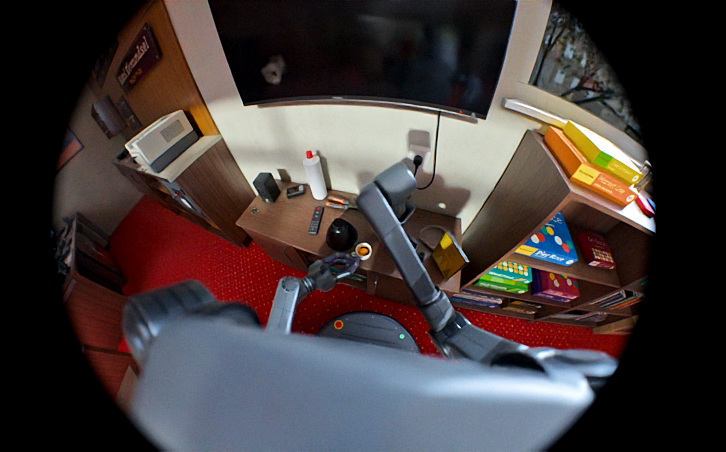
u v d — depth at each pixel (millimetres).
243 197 1325
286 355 68
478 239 727
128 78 647
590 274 393
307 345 77
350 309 1139
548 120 347
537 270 696
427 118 566
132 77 637
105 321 728
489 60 300
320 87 527
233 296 1210
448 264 635
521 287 656
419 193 856
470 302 954
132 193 2078
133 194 2101
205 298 170
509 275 659
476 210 794
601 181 213
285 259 1171
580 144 241
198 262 1404
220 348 66
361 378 60
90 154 1197
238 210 1305
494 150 545
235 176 1197
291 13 339
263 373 61
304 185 1086
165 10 323
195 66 598
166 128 741
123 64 539
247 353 66
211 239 1561
